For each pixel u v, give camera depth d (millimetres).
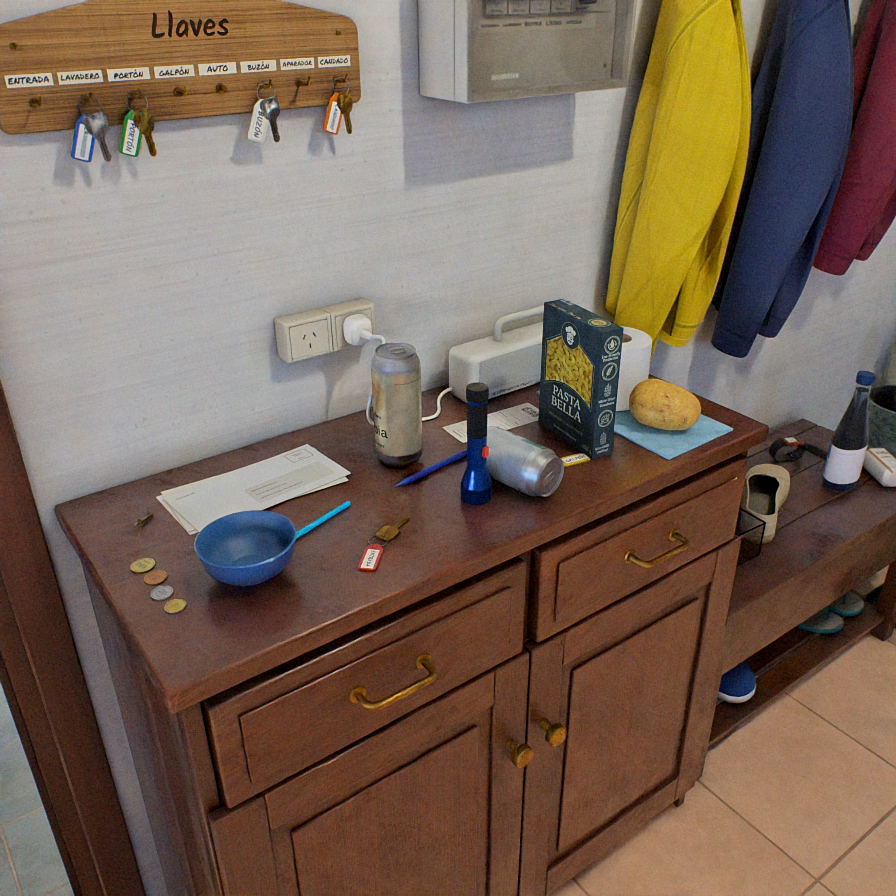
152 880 1474
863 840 1629
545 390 1265
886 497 1839
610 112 1417
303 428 1289
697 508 1254
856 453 1807
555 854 1432
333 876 1080
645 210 1403
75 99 930
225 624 898
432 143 1238
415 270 1306
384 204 1229
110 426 1114
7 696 1226
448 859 1228
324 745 974
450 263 1341
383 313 1302
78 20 904
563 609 1148
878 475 1877
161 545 1024
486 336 1446
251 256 1139
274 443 1247
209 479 1154
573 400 1206
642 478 1156
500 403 1361
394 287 1296
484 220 1348
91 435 1103
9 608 1124
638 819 1559
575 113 1374
